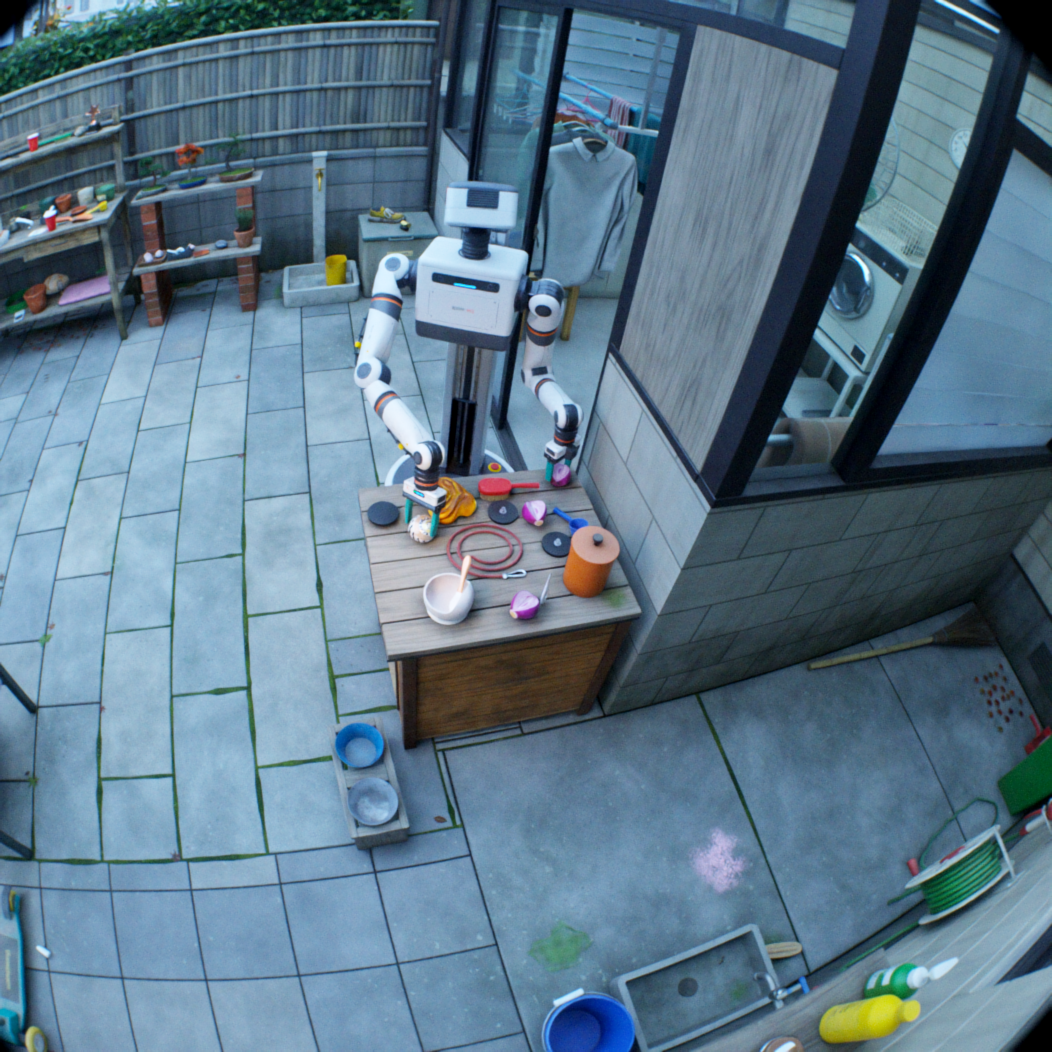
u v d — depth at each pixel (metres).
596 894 1.786
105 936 1.400
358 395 3.196
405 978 1.540
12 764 1.676
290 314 3.660
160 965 1.395
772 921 1.740
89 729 1.854
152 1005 1.295
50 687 1.914
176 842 1.680
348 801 1.729
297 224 3.857
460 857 1.827
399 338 3.582
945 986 0.689
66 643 2.047
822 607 2.111
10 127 2.430
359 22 2.893
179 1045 1.231
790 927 1.724
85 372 3.129
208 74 2.837
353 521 2.648
